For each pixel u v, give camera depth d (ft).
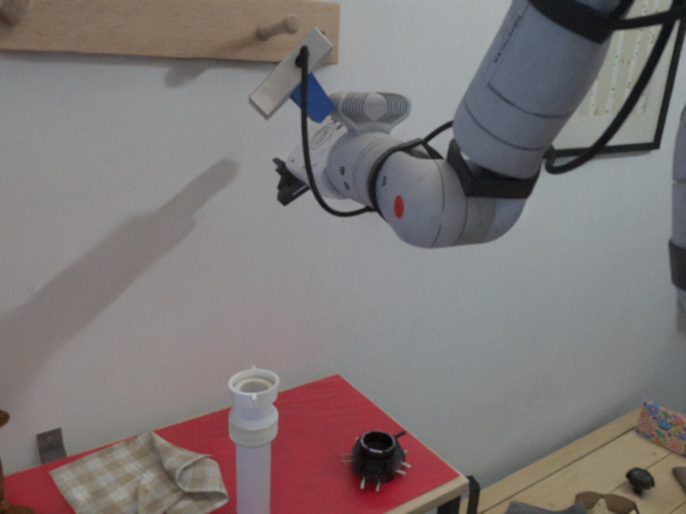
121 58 2.264
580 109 3.964
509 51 1.157
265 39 2.490
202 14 2.331
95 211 2.376
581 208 4.353
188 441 2.658
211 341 2.868
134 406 2.734
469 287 3.879
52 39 2.064
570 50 1.084
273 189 2.816
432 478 2.512
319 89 1.799
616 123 0.969
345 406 2.989
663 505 4.451
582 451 5.024
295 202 2.909
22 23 2.000
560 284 4.494
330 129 2.174
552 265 4.357
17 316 2.324
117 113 2.314
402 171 1.505
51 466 2.454
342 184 1.934
